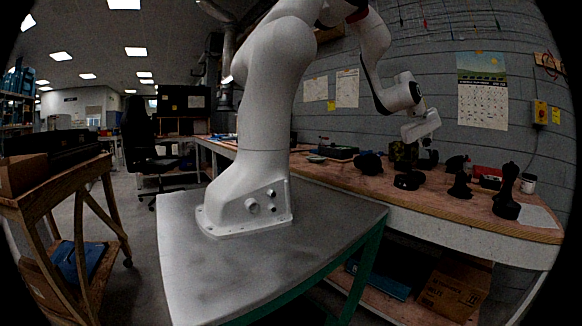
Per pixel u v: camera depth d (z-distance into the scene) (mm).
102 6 1268
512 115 413
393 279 560
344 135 1318
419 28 747
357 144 1232
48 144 261
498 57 413
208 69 3221
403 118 944
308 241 270
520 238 123
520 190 269
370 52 485
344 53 1227
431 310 404
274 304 173
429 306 418
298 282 192
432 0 612
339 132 1354
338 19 429
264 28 251
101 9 1315
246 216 303
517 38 267
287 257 230
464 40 551
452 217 264
